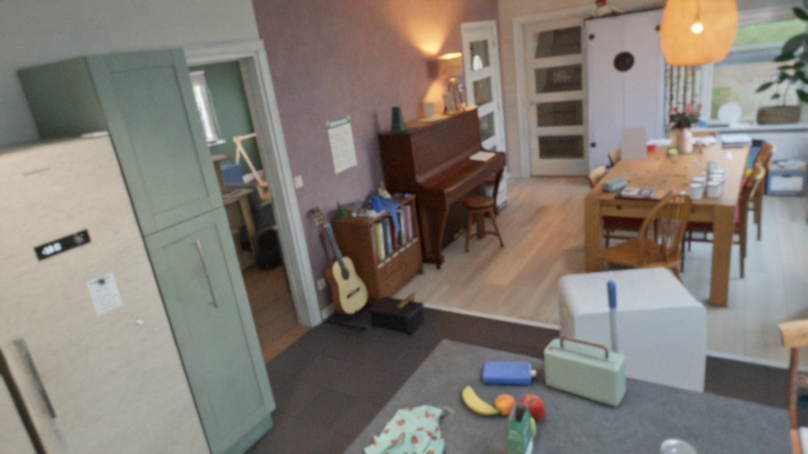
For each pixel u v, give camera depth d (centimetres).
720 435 140.5
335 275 402.6
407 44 510.1
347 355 370.6
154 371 230.1
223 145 963.5
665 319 212.5
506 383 172.3
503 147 736.5
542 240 522.0
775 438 137.1
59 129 232.7
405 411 166.0
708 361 309.8
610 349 219.6
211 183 253.9
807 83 534.5
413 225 469.4
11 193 180.3
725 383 289.9
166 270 236.3
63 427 199.4
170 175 236.0
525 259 484.2
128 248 216.7
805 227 466.2
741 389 283.8
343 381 341.5
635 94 602.1
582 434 147.7
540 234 538.0
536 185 709.2
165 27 294.8
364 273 425.1
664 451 124.8
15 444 186.1
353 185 450.6
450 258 511.0
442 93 576.9
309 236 407.0
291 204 386.1
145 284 224.0
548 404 161.3
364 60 453.1
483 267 480.3
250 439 294.2
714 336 332.2
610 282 149.8
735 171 403.3
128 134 218.5
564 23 666.0
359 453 152.7
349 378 343.8
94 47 263.1
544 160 742.2
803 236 449.7
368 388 330.6
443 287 452.5
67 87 216.9
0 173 177.3
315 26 398.4
